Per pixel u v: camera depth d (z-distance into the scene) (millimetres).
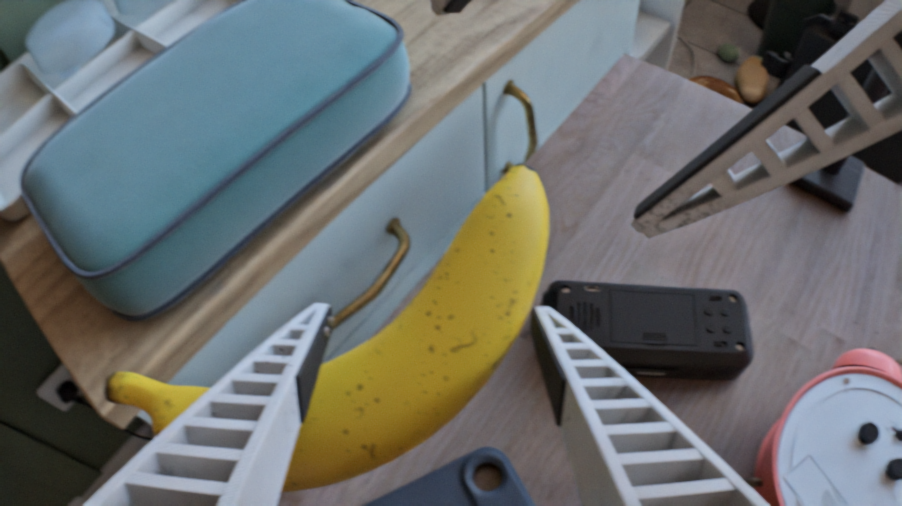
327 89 374
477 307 150
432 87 471
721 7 1896
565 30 644
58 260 390
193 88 376
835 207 419
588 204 433
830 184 418
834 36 1084
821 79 85
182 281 346
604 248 409
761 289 382
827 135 89
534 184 167
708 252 402
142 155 341
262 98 363
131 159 340
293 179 382
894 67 78
